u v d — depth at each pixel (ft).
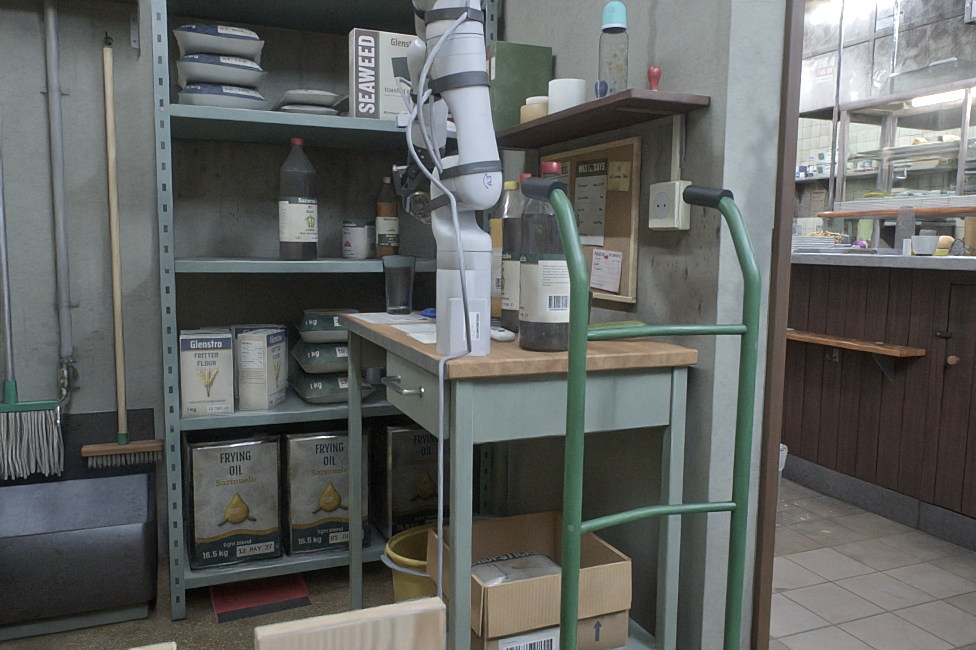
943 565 7.853
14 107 6.955
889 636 6.408
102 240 7.344
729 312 4.495
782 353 4.616
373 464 7.687
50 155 7.104
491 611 4.357
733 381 4.561
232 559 6.718
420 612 1.627
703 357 4.588
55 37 6.922
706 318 4.551
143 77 7.329
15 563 6.007
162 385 7.689
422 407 4.377
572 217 3.385
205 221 7.679
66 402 6.891
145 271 7.518
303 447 6.875
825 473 10.034
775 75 4.438
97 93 7.196
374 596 6.996
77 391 7.401
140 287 7.516
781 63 4.445
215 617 6.569
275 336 6.826
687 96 4.374
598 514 5.792
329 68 7.981
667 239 4.885
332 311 7.212
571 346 3.327
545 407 4.236
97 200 7.291
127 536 6.301
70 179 7.187
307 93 6.570
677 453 4.586
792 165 4.490
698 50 4.546
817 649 6.185
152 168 7.443
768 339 4.621
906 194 9.987
